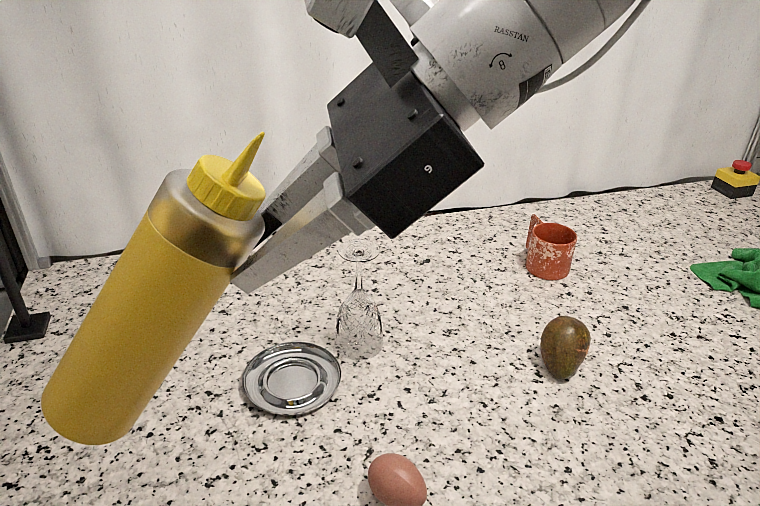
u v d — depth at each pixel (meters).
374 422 0.809
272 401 0.835
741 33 1.309
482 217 1.312
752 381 0.884
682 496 0.715
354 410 0.827
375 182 0.282
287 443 0.777
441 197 0.292
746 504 0.707
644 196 1.410
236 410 0.825
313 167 0.373
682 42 1.256
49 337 0.953
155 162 1.099
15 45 0.940
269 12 1.017
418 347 0.941
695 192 1.431
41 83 0.983
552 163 1.344
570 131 1.307
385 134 0.297
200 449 0.767
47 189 1.074
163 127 1.068
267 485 0.723
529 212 1.335
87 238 1.145
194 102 1.069
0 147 1.022
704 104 1.390
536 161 1.345
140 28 0.972
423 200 0.292
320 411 0.825
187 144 1.100
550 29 0.288
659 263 1.159
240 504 0.700
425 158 0.279
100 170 1.088
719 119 1.423
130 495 0.709
